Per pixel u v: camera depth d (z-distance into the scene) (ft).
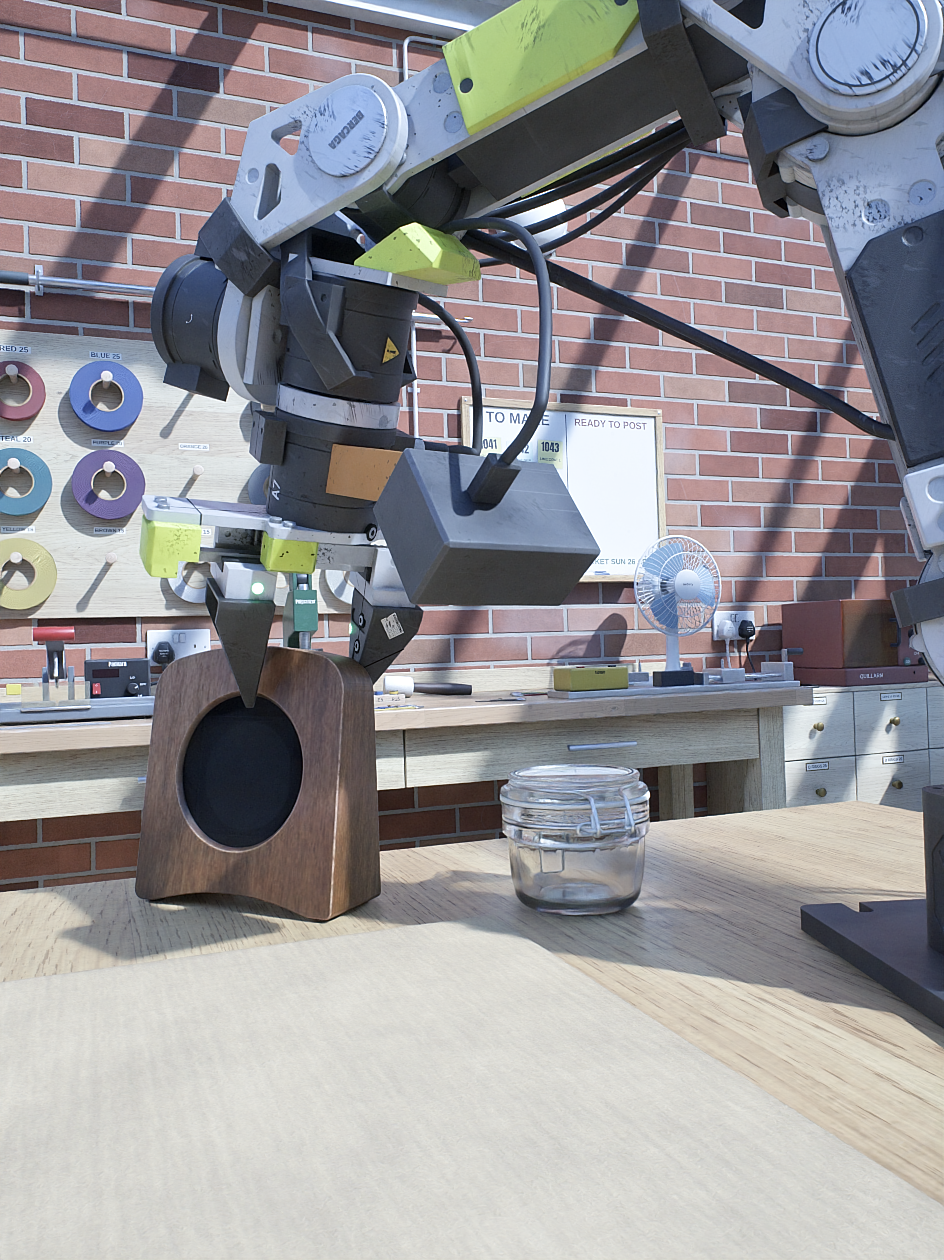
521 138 1.326
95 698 6.400
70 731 5.698
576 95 1.267
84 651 7.462
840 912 1.335
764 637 9.719
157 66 7.770
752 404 9.741
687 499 9.439
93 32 7.604
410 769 6.617
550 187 1.510
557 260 9.003
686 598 8.357
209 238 1.407
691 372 9.494
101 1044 1.001
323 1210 0.693
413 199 1.375
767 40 1.114
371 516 1.508
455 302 8.630
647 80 1.278
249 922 1.485
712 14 1.138
